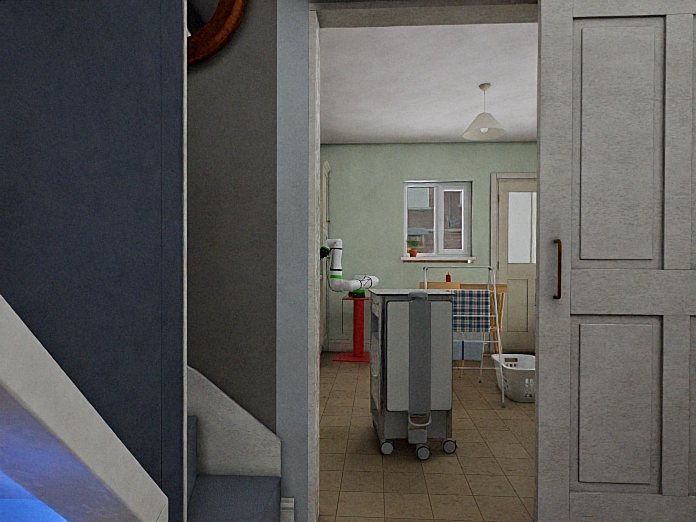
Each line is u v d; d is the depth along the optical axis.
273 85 1.702
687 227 1.562
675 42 1.558
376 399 2.547
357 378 4.012
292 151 1.700
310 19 1.691
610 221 1.581
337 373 4.192
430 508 1.887
